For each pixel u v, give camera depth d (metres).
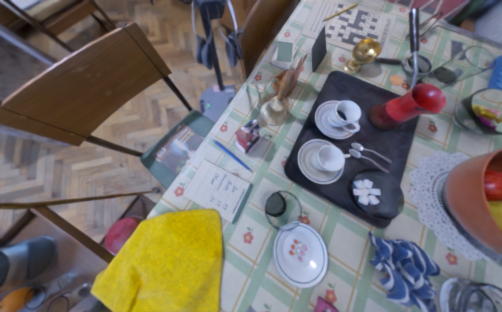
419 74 0.447
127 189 1.053
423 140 0.401
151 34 1.434
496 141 0.405
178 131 0.685
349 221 0.343
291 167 0.371
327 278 0.312
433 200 0.359
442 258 0.329
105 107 0.475
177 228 0.312
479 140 0.405
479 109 0.382
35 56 0.773
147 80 0.514
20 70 0.762
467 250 0.333
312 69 0.453
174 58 1.371
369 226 0.341
